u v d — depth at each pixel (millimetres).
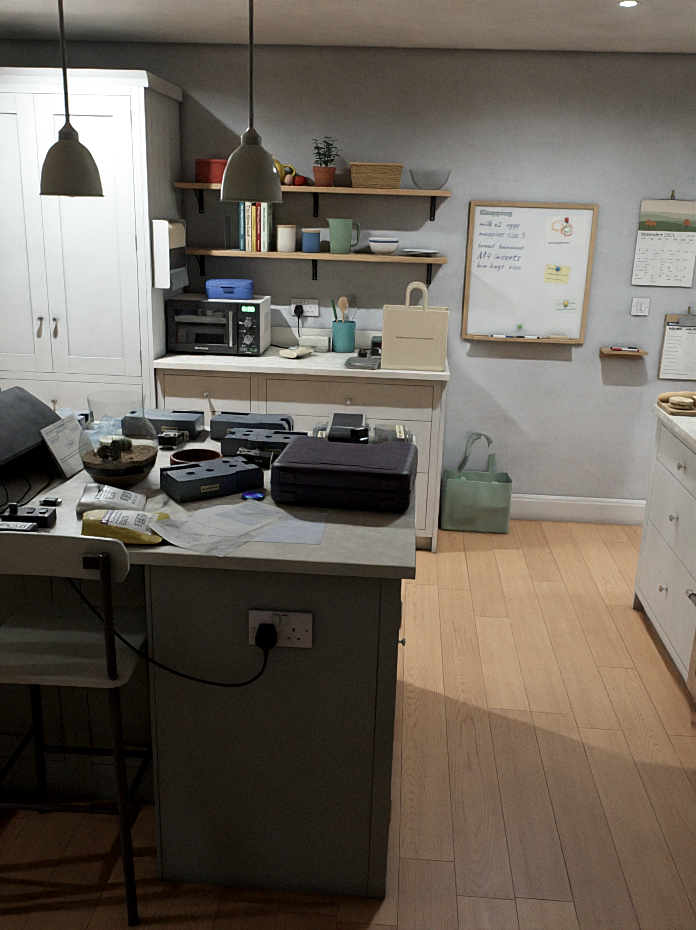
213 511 2173
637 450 4715
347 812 2113
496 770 2695
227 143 4404
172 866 2198
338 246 4353
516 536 4603
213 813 2142
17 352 4187
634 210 4360
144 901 2148
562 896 2205
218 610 1978
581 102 4233
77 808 2015
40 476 2404
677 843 2403
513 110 4265
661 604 3395
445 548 4413
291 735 2061
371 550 1966
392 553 1953
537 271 4466
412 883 2232
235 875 2192
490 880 2250
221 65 4299
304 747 2068
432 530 4314
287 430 2816
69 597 2316
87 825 2400
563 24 3567
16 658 1978
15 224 4009
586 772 2694
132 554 1923
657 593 3454
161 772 2118
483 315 4551
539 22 3543
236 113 4359
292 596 1955
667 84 4183
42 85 3817
